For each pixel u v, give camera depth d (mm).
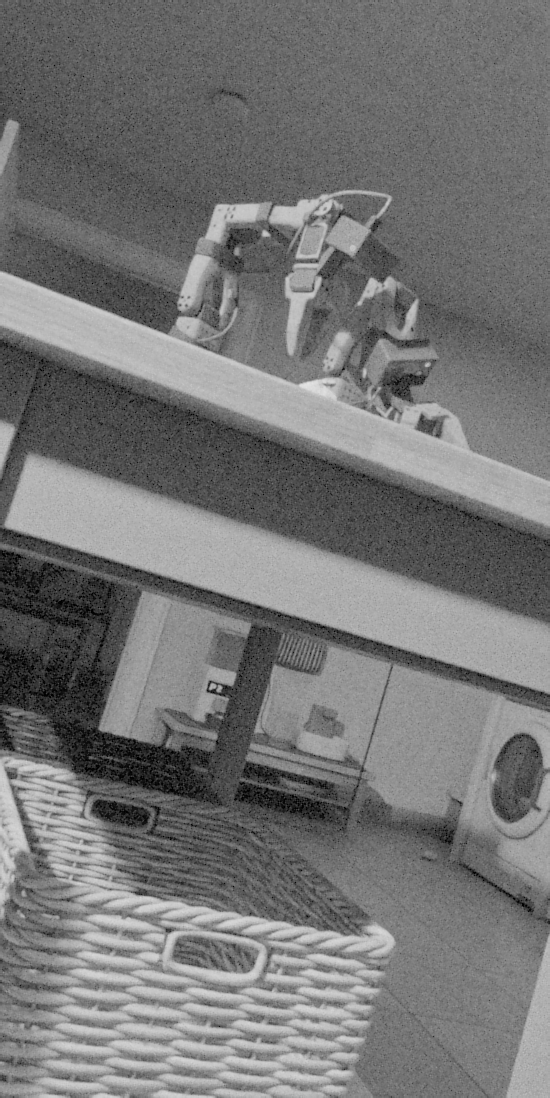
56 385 750
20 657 5698
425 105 3123
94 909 856
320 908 1126
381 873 3543
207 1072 900
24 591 7199
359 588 827
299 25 2908
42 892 842
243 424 767
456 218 3814
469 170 3434
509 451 4877
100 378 754
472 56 2814
